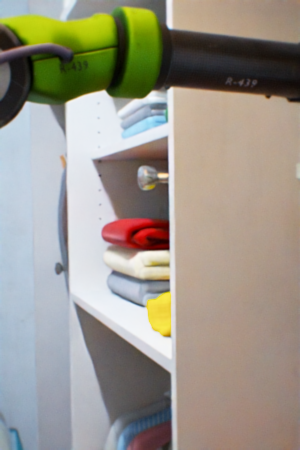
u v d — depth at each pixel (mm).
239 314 916
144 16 495
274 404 934
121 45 491
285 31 916
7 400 2362
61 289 2355
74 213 1646
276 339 931
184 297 897
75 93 487
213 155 899
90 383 1672
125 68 491
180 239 893
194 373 905
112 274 1584
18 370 2366
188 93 887
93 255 1661
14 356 2361
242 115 906
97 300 1497
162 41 494
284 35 916
